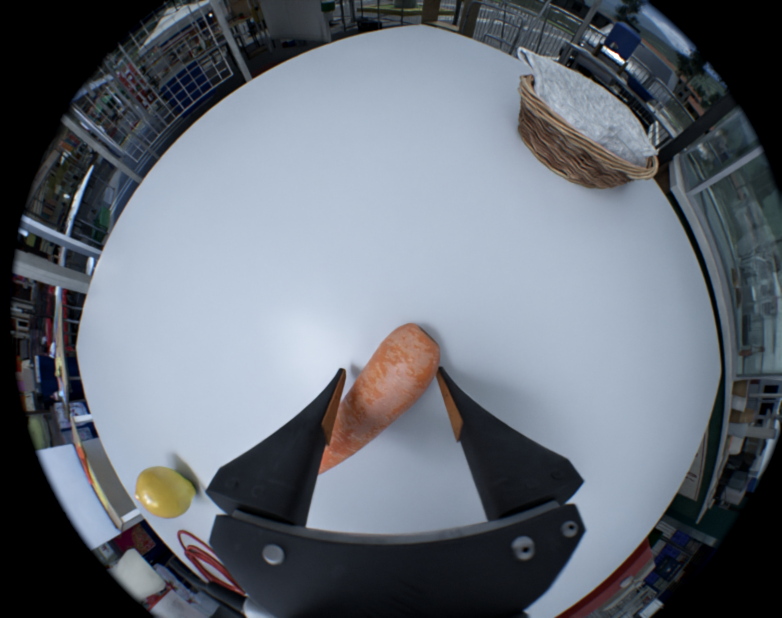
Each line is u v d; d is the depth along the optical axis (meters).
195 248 0.165
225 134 0.187
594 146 0.121
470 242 0.174
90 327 0.137
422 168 0.183
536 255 0.176
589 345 0.168
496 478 0.058
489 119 0.199
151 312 0.154
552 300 0.172
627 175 0.129
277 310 0.162
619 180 0.162
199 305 0.159
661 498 0.136
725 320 0.179
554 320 0.169
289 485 0.053
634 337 0.172
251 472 0.053
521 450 0.068
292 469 0.060
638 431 0.158
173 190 0.175
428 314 0.166
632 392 0.164
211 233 0.168
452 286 0.169
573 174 0.174
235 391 0.152
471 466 0.076
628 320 0.174
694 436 0.155
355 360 0.160
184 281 0.161
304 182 0.177
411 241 0.173
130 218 0.168
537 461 0.060
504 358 0.164
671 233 0.204
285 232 0.170
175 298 0.158
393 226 0.174
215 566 0.098
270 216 0.172
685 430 0.157
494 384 0.161
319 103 0.195
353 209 0.174
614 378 0.165
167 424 0.139
